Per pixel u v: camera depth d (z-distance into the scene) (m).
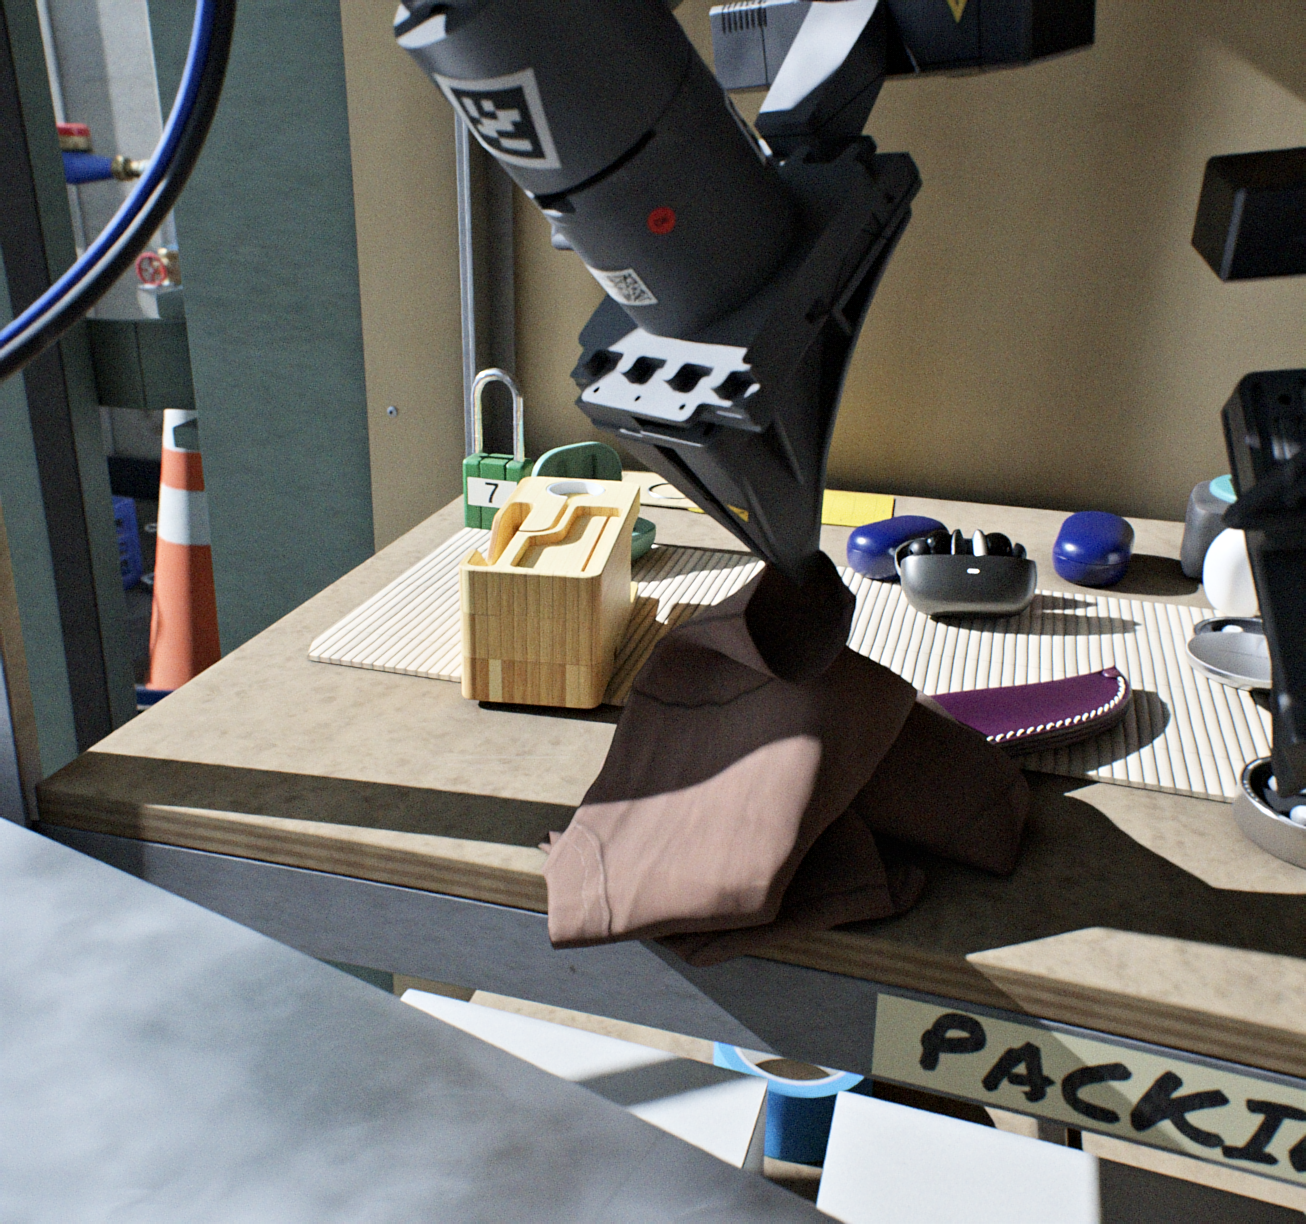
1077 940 0.421
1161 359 0.804
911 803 0.449
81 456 1.063
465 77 0.318
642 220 0.344
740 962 0.435
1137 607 0.678
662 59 0.328
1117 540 0.708
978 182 0.800
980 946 0.416
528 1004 0.970
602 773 0.456
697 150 0.340
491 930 0.460
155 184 0.351
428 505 0.977
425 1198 0.311
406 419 0.959
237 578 1.061
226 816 0.477
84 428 1.065
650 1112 0.710
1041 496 0.850
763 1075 0.840
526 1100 0.339
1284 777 0.406
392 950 0.475
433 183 0.895
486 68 0.314
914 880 0.438
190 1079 0.345
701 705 0.455
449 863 0.456
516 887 0.451
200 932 0.401
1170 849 0.472
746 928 0.418
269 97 0.921
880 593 0.688
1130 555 0.711
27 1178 0.317
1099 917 0.433
